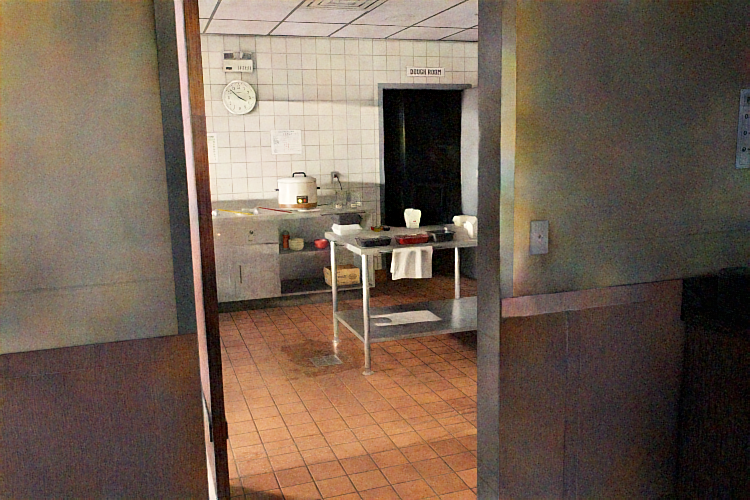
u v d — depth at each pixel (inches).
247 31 243.58
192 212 84.35
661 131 91.90
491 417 91.79
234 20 221.66
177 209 71.93
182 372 74.75
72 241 69.12
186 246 72.83
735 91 95.14
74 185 68.37
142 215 71.01
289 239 249.09
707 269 98.49
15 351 68.91
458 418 143.62
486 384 92.46
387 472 120.85
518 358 89.48
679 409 100.56
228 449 131.52
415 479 118.11
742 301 89.92
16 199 66.80
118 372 72.43
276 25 232.43
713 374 93.62
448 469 121.42
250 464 125.12
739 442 90.24
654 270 95.20
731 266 99.97
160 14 68.43
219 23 226.44
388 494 113.29
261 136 257.85
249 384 167.05
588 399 94.49
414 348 192.99
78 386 71.27
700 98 93.26
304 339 204.47
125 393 73.02
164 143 70.48
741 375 89.08
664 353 97.89
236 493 114.79
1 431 69.41
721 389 92.47
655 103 90.85
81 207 68.91
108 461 73.53
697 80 92.62
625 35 87.61
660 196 93.55
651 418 98.97
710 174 95.94
